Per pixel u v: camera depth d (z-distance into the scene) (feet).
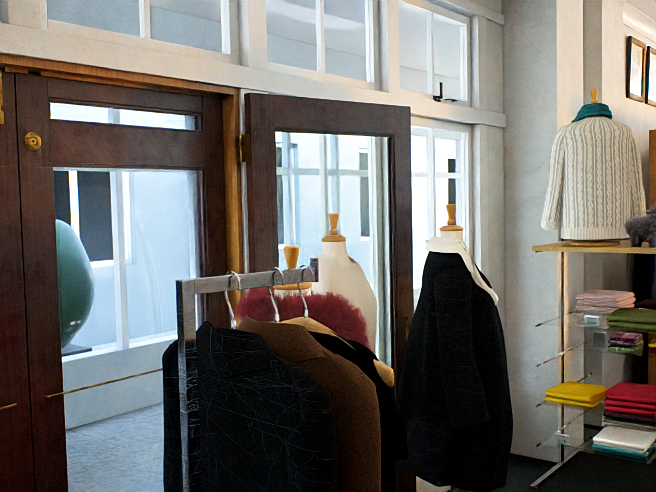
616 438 12.677
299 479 3.489
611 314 12.566
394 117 10.213
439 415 8.758
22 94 6.992
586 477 13.853
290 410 3.551
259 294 5.795
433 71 12.979
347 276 8.494
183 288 3.755
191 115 8.700
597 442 12.730
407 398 9.317
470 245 14.165
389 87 11.541
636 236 12.123
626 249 11.917
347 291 8.356
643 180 20.716
